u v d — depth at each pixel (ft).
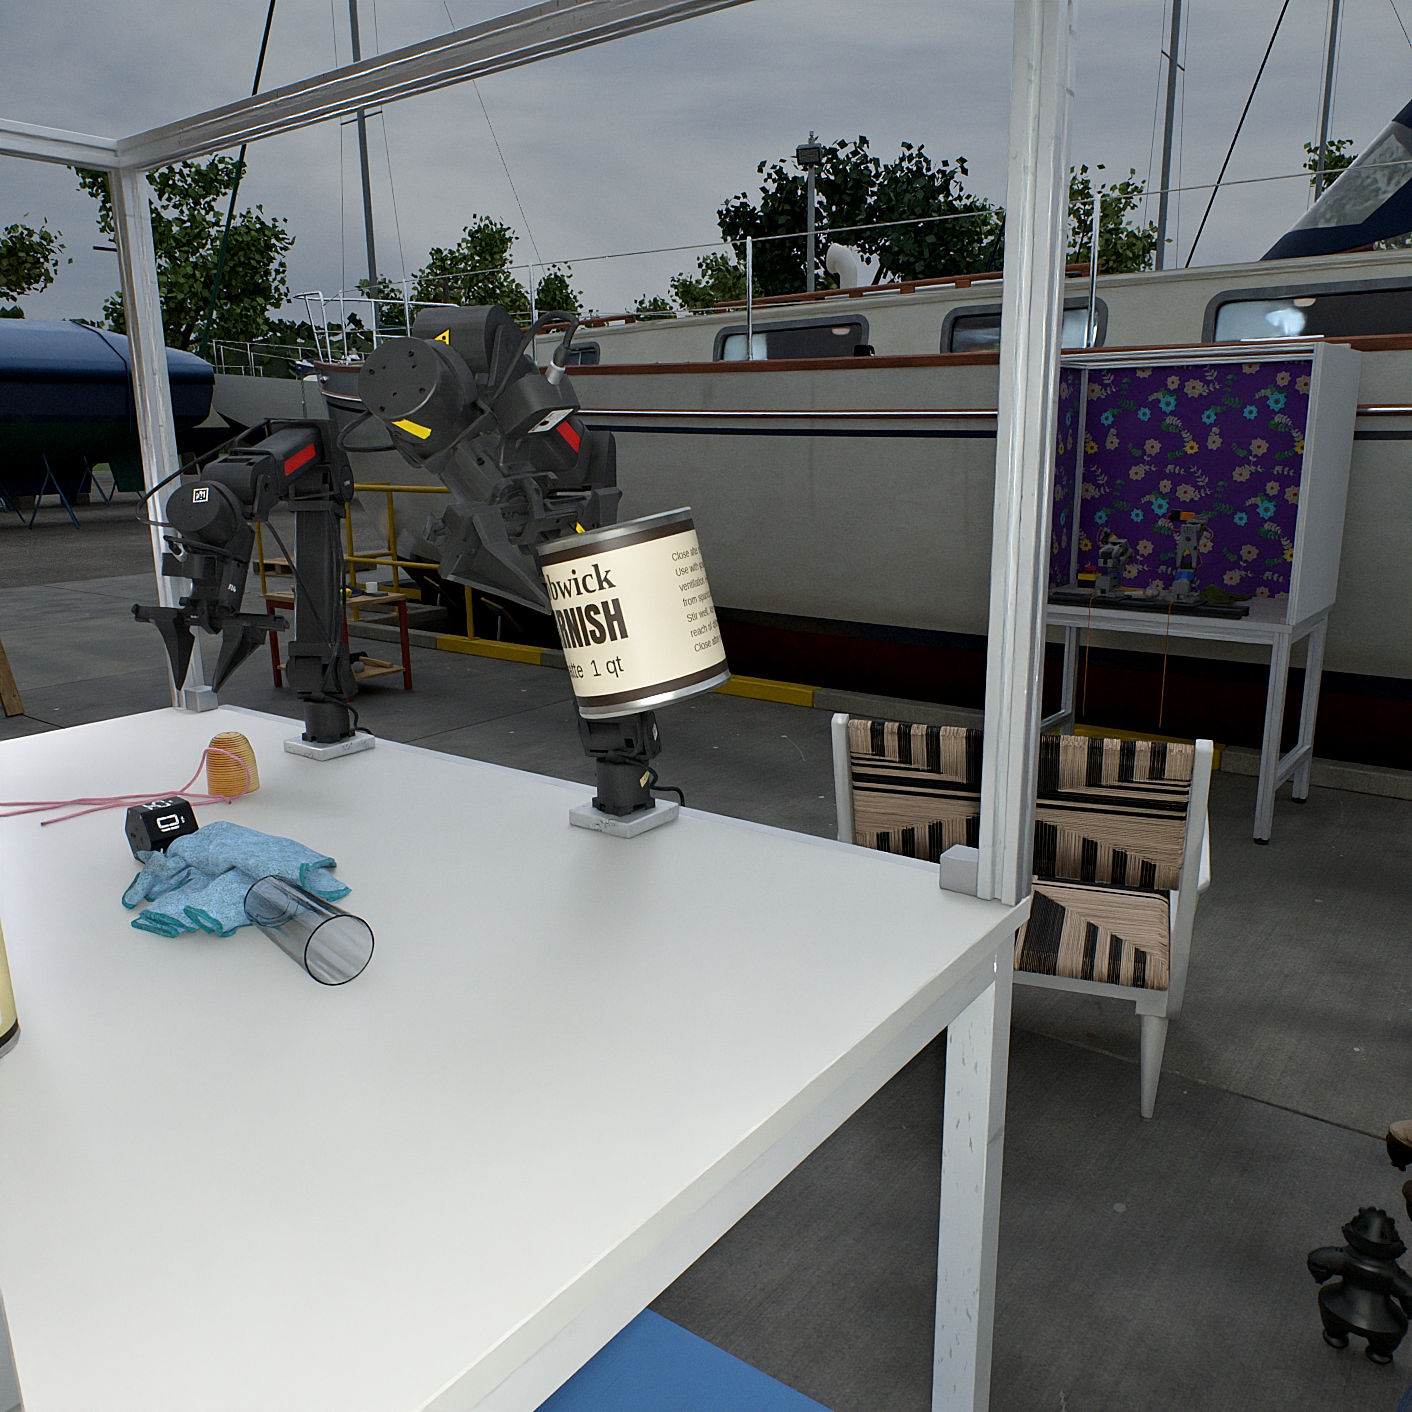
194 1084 2.636
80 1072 2.691
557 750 16.550
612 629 2.459
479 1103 2.549
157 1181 2.290
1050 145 3.053
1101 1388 5.393
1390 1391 5.340
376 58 4.478
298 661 5.232
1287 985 9.278
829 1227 6.529
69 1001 3.035
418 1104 2.547
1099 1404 5.304
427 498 26.280
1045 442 3.262
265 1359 1.841
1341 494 12.719
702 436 18.977
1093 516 14.811
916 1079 8.015
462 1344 1.868
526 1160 2.345
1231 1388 5.378
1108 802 6.531
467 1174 2.302
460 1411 1.819
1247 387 13.394
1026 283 3.192
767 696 19.378
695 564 2.535
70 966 3.239
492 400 2.785
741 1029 2.852
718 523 19.267
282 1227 2.152
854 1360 5.583
